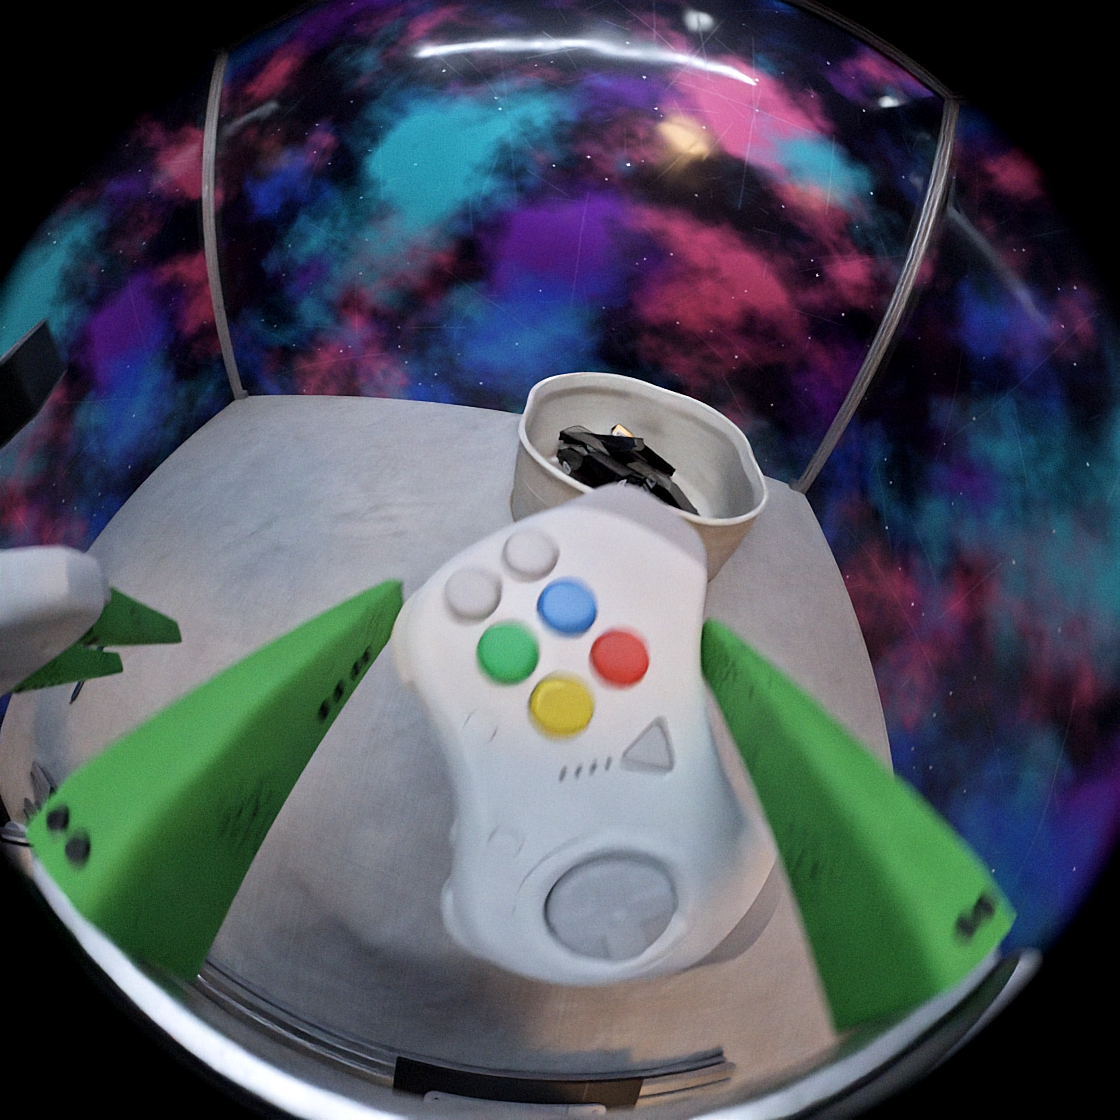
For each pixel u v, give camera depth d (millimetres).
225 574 335
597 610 86
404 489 469
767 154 226
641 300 456
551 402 472
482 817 66
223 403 577
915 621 325
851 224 262
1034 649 137
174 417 444
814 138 174
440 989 140
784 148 208
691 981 157
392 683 306
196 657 264
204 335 437
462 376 591
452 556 409
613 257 411
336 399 621
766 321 434
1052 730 89
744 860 64
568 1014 137
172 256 245
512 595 85
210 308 416
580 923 53
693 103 190
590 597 84
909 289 285
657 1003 144
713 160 260
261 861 171
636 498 115
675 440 530
